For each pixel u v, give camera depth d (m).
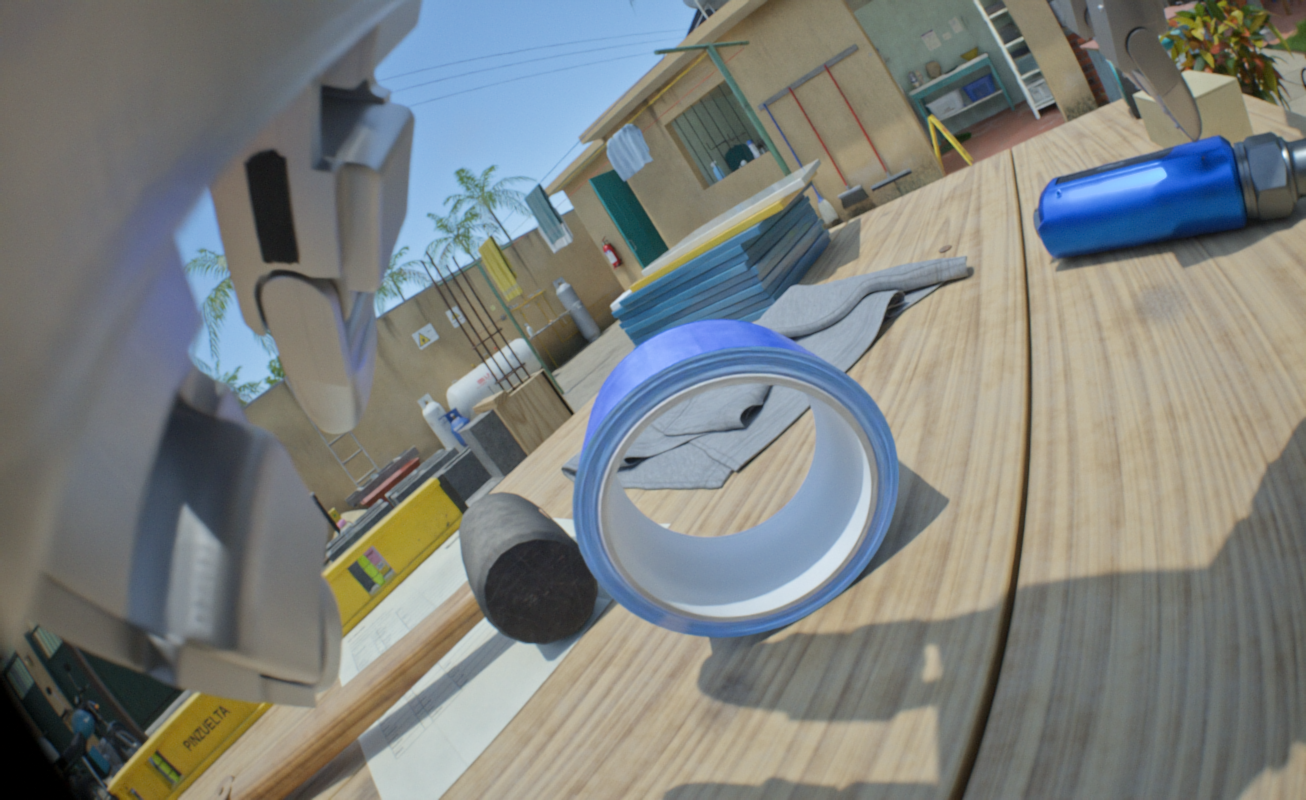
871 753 0.086
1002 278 0.274
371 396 5.808
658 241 6.985
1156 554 0.084
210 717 0.155
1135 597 0.080
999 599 0.108
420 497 0.400
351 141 0.055
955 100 6.430
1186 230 0.166
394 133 0.061
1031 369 0.200
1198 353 0.124
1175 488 0.095
